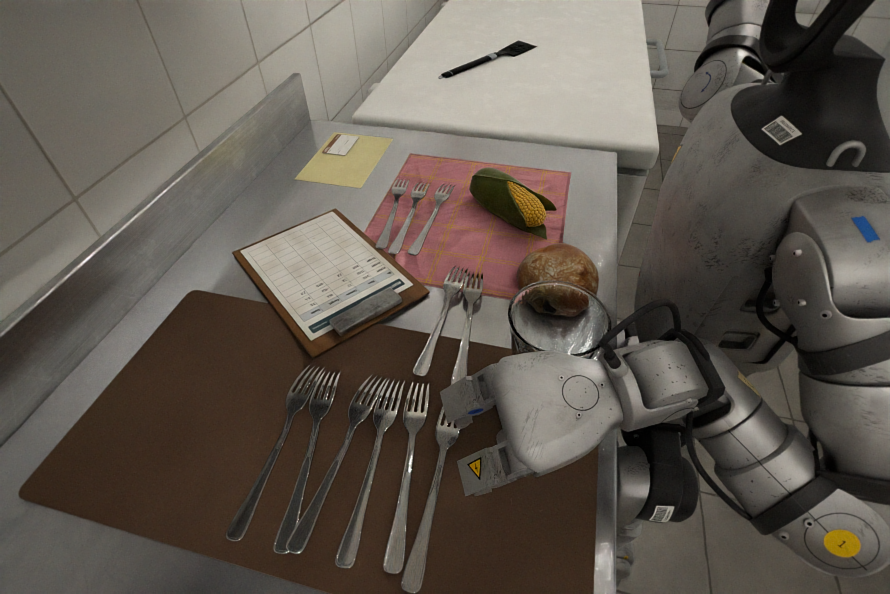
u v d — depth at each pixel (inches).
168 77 24.82
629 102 40.69
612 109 39.81
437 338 22.03
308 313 23.11
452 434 18.28
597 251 26.45
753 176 15.06
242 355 21.66
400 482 17.51
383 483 17.50
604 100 41.01
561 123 38.20
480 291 23.64
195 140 27.44
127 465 18.10
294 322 22.76
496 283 24.76
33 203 19.31
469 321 22.75
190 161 26.90
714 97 19.04
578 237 27.32
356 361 21.34
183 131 26.44
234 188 30.35
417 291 24.14
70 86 19.96
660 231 20.00
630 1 61.06
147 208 23.98
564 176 31.68
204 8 26.39
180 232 26.45
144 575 15.58
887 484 12.55
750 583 45.44
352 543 15.95
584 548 15.88
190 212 26.93
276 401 19.96
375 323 22.77
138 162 23.91
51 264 20.47
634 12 57.87
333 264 25.59
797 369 62.36
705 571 46.22
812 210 13.34
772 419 14.06
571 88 42.80
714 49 20.51
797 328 13.75
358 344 22.01
